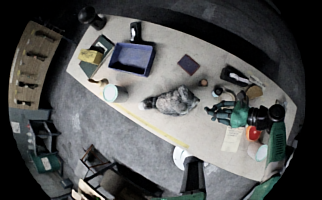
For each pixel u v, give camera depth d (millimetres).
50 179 1671
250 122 305
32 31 964
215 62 662
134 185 1403
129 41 816
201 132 648
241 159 561
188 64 688
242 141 576
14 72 865
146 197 1335
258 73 584
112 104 799
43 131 1813
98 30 904
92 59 773
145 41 784
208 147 627
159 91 729
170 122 696
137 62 778
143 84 757
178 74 711
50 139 1879
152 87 742
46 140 1941
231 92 625
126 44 743
